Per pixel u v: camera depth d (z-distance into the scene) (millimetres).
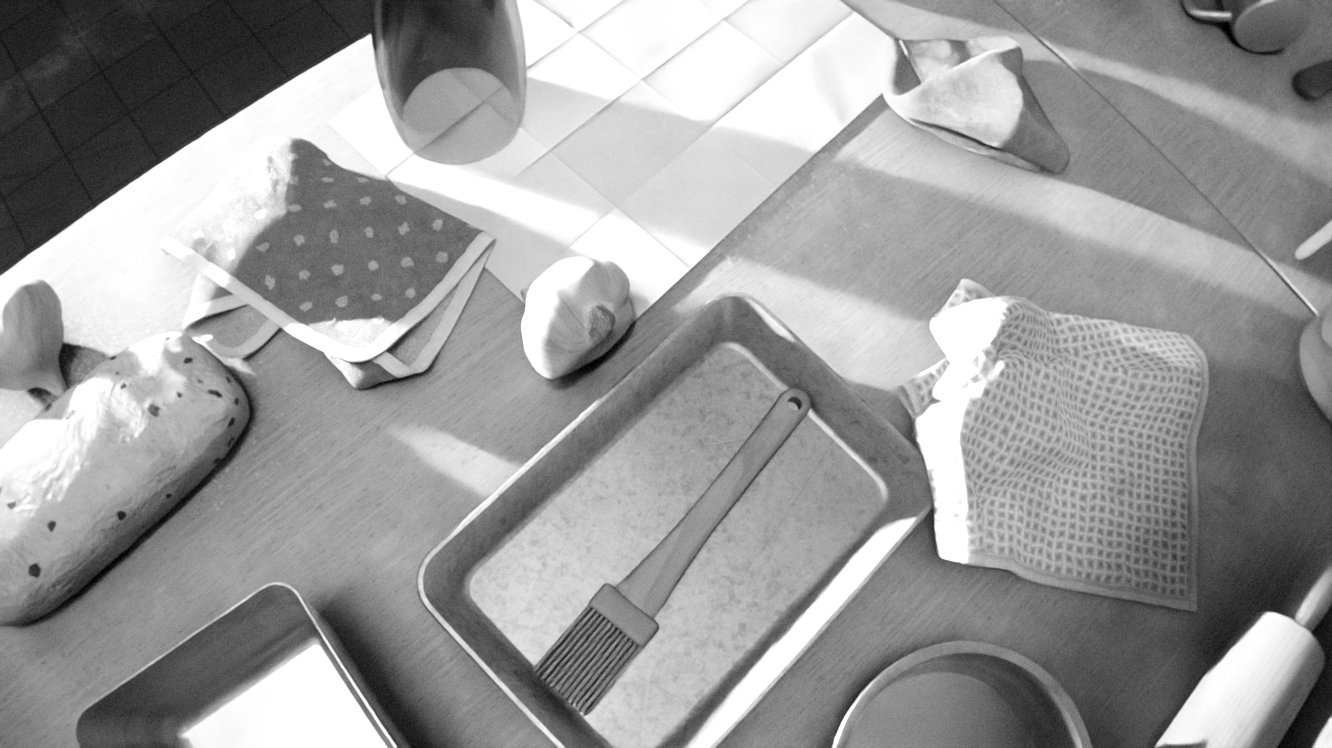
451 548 418
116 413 398
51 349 428
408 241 486
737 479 455
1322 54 661
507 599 433
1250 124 612
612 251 508
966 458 430
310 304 465
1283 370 532
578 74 551
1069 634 455
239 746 393
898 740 407
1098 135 584
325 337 455
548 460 438
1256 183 590
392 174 512
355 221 477
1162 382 483
